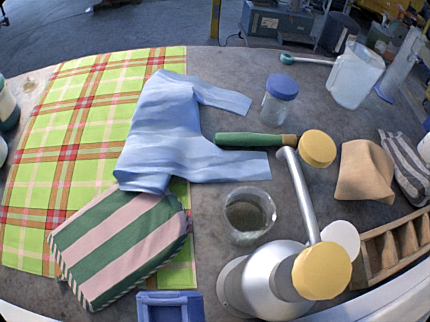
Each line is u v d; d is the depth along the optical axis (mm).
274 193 392
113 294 266
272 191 394
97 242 300
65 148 406
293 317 160
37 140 411
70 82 515
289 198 389
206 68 560
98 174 384
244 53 613
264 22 1884
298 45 2023
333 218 372
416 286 125
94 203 331
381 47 1976
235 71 561
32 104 471
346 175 390
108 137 427
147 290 293
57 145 409
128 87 506
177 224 330
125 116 458
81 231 304
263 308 162
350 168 389
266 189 395
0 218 305
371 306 138
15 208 324
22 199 337
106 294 261
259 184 399
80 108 465
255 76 557
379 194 337
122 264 288
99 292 259
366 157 364
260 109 495
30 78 533
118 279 274
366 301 167
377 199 373
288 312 158
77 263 277
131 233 314
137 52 588
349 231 264
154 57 575
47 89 500
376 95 589
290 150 172
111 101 480
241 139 419
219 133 422
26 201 336
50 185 361
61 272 283
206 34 2331
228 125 464
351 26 1784
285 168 420
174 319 136
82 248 291
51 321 154
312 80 576
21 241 294
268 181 404
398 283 176
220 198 381
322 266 116
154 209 339
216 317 280
